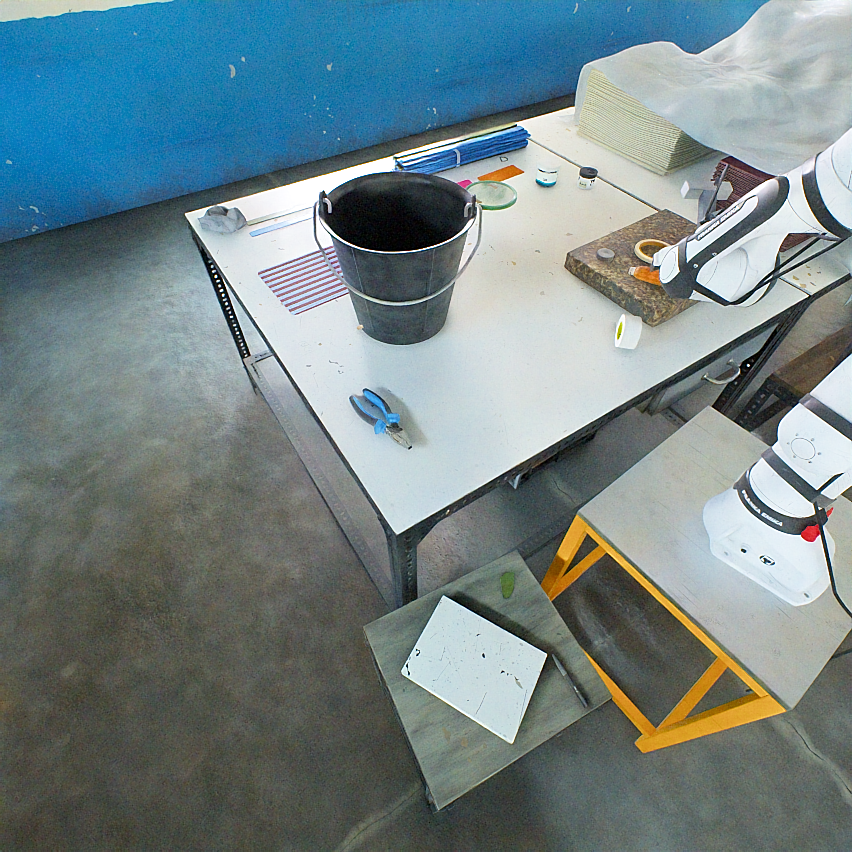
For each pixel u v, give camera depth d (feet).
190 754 4.158
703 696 4.453
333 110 10.490
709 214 2.999
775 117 4.947
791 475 2.468
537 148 5.735
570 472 5.931
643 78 5.154
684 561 2.938
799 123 4.874
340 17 9.436
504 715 2.805
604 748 4.204
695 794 4.013
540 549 4.827
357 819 3.900
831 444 2.015
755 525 2.756
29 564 5.176
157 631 4.769
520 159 5.556
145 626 4.797
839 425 1.989
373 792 4.007
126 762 4.120
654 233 4.348
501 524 5.499
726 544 2.960
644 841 3.829
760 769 4.120
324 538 5.380
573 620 4.859
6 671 4.543
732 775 4.093
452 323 3.807
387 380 3.429
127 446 6.125
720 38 15.342
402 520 2.763
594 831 3.864
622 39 13.348
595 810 3.945
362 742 4.219
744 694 4.465
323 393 3.350
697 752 4.190
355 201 3.469
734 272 2.734
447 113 11.977
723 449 3.450
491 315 3.869
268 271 4.195
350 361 3.542
